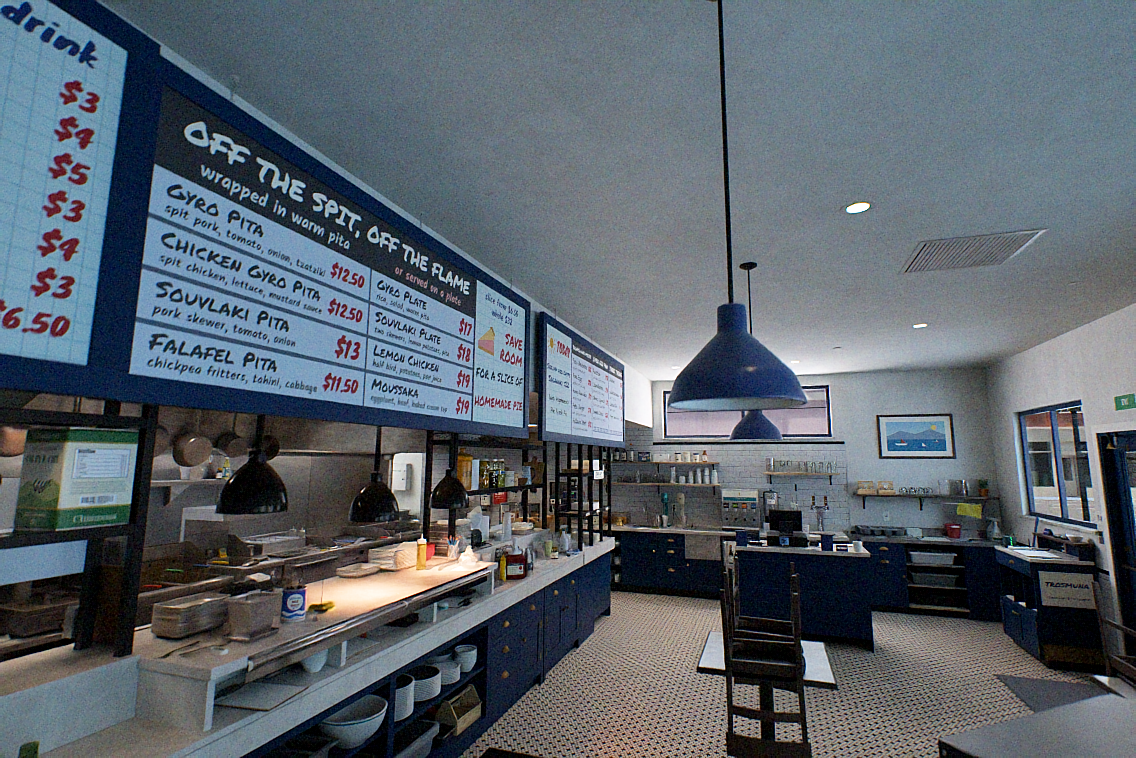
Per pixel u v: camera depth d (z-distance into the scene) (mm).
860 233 3121
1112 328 4744
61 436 1934
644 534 8015
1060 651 5115
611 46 1723
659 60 1782
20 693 1738
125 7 1585
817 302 4477
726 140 1416
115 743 1863
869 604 5623
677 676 4913
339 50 1747
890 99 1967
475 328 3364
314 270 2167
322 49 1743
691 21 1623
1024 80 1865
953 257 3464
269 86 1917
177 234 1662
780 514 6267
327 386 2206
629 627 6349
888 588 7037
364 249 2447
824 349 6345
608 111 2044
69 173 1372
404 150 2310
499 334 3667
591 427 5504
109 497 2034
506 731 3899
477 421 3317
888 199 2715
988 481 7322
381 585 3269
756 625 3709
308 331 2125
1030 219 2929
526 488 5496
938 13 1589
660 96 1958
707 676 4917
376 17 1615
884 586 7054
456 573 3626
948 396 7601
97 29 1435
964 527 7339
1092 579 5105
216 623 2412
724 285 4058
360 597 2982
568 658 5343
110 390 1427
